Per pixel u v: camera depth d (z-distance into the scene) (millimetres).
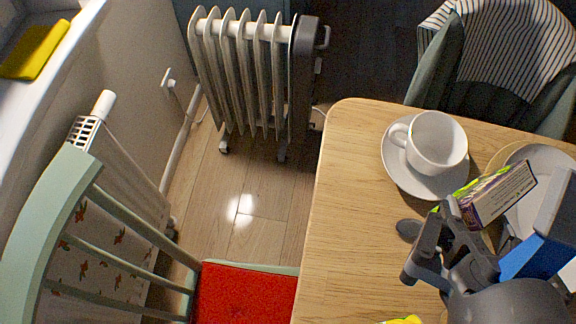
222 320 631
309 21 841
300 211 1240
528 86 733
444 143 484
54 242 322
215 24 869
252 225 1213
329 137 517
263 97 1072
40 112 505
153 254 991
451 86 830
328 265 428
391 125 505
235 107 1122
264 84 1066
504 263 168
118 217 456
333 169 492
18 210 515
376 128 526
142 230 505
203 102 1463
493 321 127
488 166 493
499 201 245
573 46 581
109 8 646
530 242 146
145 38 919
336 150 507
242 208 1243
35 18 610
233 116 1264
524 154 480
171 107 1203
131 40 847
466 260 187
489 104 871
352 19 1731
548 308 118
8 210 486
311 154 1349
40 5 599
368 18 1740
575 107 658
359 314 398
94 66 710
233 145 1364
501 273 167
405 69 1570
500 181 250
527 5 593
